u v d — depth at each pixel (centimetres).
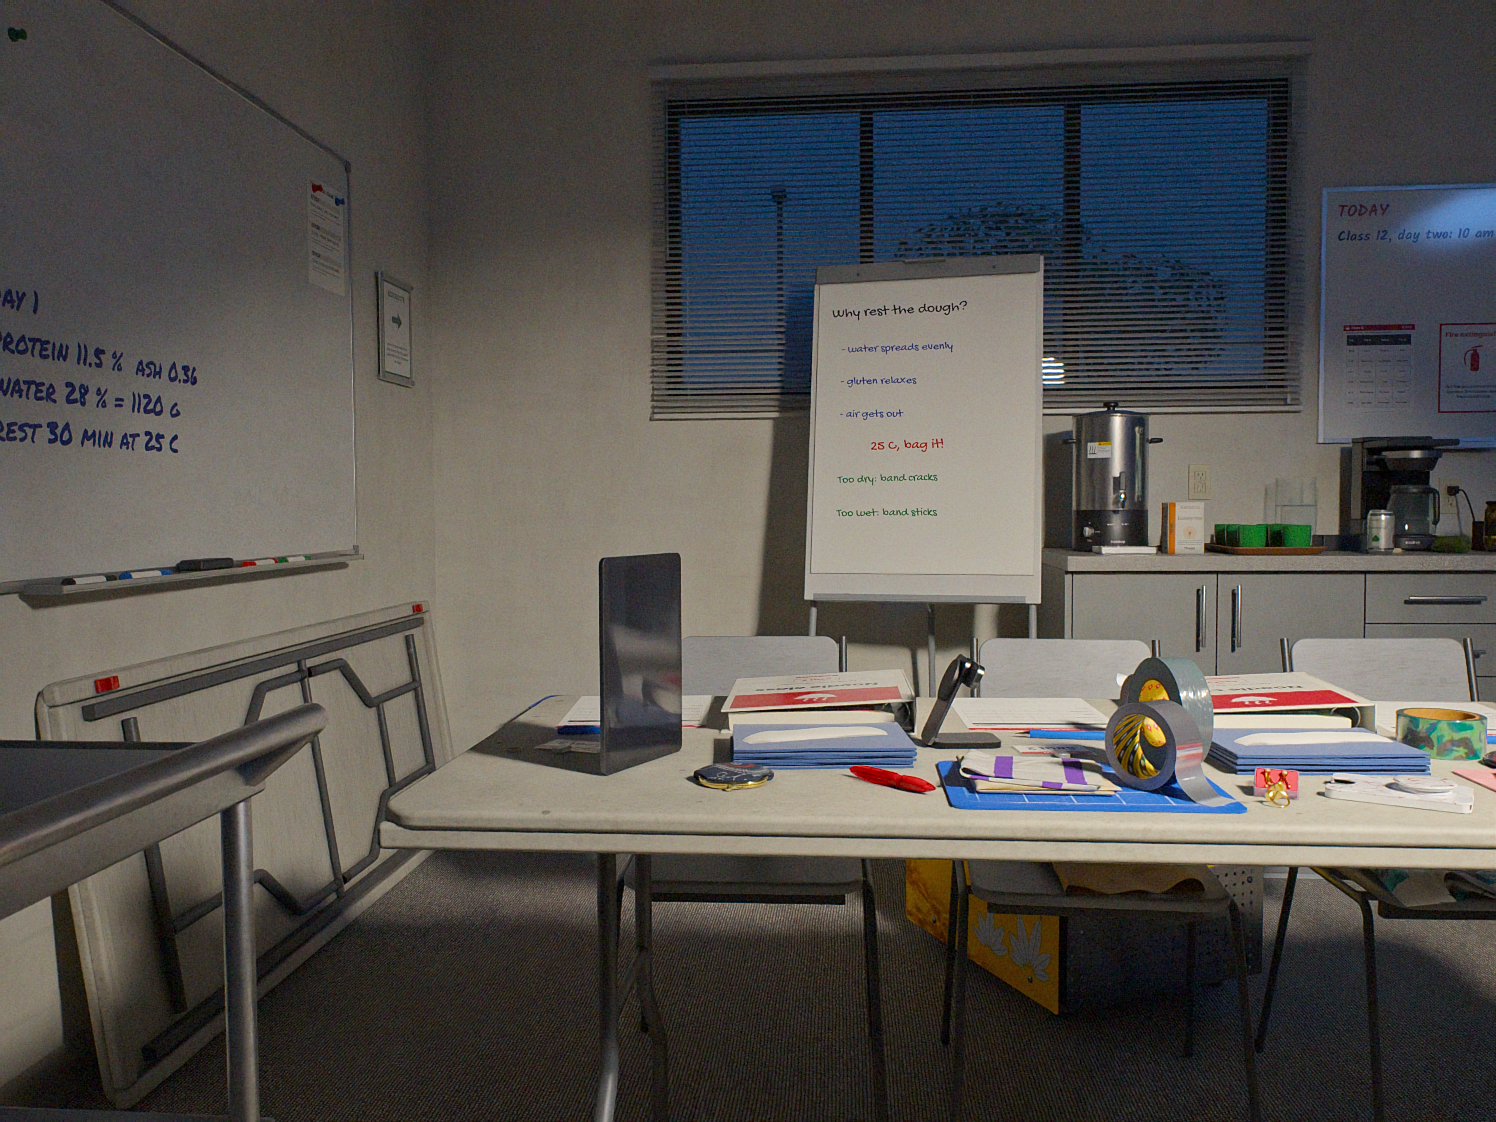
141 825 83.3
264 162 282.6
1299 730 151.3
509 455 399.0
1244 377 374.0
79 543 214.2
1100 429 345.6
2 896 69.6
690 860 202.2
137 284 231.9
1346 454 375.5
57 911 210.0
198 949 235.7
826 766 141.8
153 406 237.2
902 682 177.2
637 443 395.0
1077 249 383.3
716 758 148.1
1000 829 118.4
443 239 397.5
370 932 293.6
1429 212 368.8
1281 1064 221.8
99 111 220.2
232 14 270.5
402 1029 239.1
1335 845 116.1
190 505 250.5
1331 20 369.8
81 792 66.7
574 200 393.1
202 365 255.2
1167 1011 245.2
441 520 402.1
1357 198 370.5
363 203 343.7
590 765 144.6
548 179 393.5
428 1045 231.9
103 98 221.4
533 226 394.6
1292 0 370.5
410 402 380.3
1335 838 115.7
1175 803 123.2
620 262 392.7
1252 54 366.6
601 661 137.8
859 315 355.1
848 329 355.5
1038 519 334.8
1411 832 115.1
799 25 384.0
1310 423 376.0
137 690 228.9
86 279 216.4
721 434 392.5
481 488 400.4
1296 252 374.0
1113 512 345.3
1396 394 372.1
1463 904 180.4
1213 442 378.9
